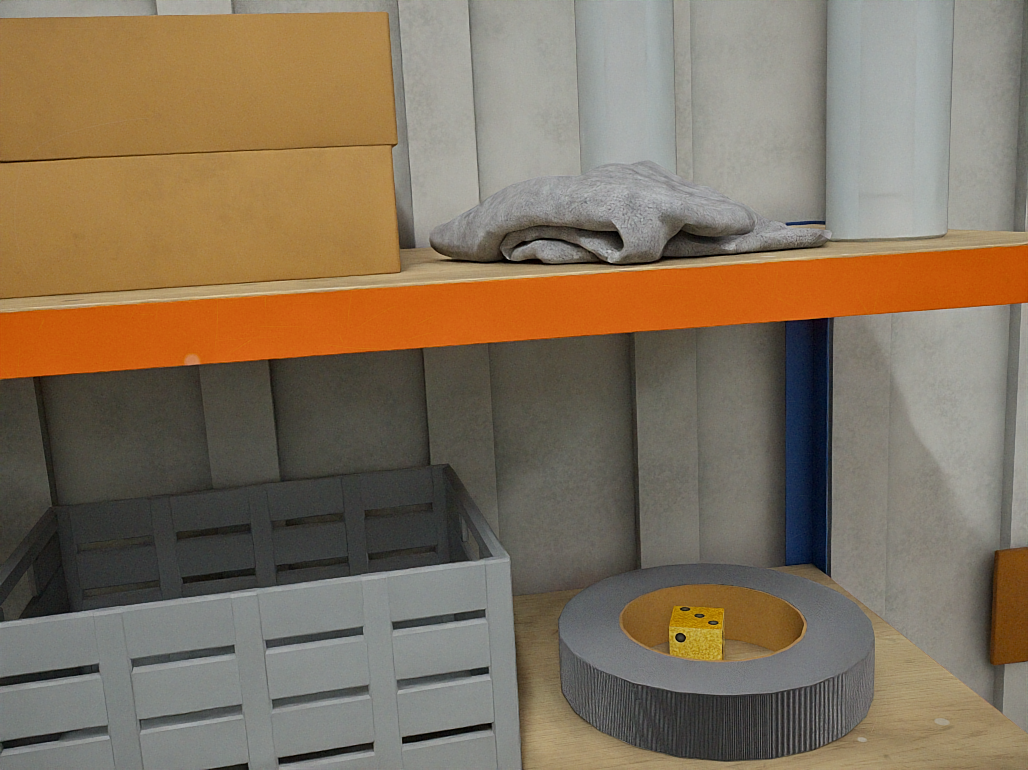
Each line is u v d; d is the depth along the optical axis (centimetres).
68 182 65.9
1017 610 129.8
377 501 102.9
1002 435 128.5
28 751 70.5
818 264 65.5
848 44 75.4
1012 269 67.6
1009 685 133.2
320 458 115.5
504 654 77.1
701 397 121.3
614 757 83.9
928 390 125.8
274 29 66.7
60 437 110.7
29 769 70.7
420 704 76.4
